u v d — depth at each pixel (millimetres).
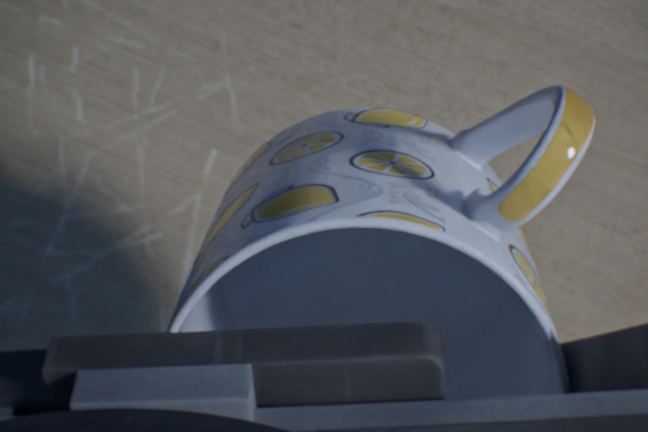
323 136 276
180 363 158
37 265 414
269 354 159
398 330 162
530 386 267
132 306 411
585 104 232
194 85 430
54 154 423
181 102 428
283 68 432
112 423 64
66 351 161
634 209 423
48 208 418
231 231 242
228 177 422
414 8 438
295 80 431
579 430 151
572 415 154
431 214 230
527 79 433
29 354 168
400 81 432
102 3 436
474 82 432
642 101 433
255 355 159
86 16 434
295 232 223
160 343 162
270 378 159
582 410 154
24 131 424
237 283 314
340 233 309
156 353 160
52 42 432
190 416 63
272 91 430
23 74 429
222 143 425
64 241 416
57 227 417
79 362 159
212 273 227
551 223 422
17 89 428
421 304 315
